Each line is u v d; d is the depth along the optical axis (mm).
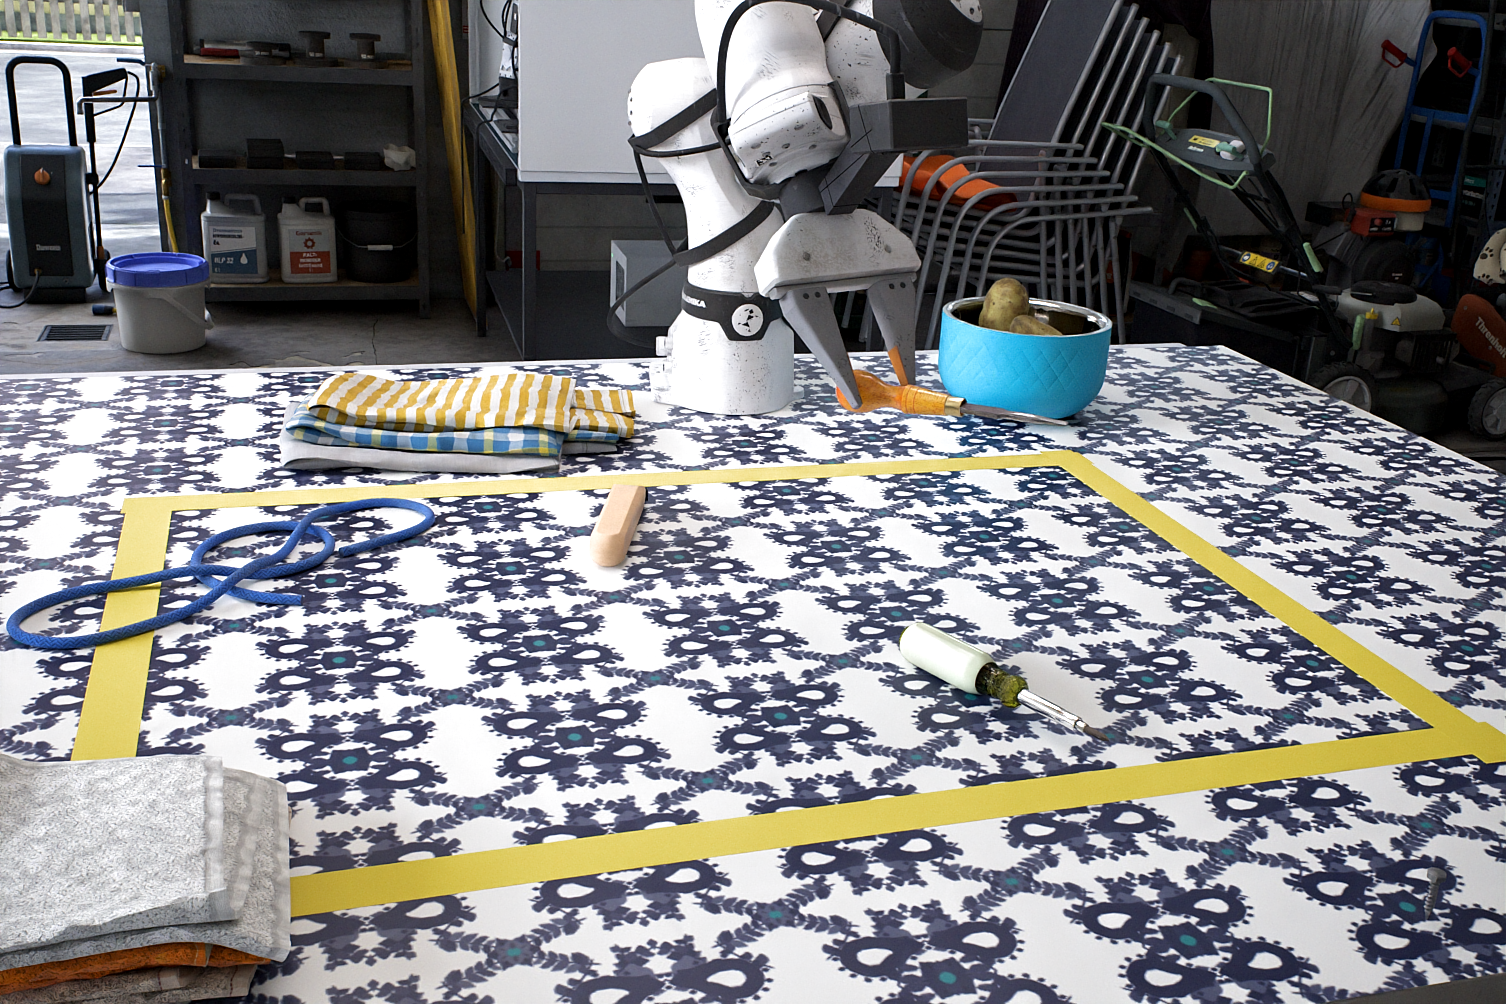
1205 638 1273
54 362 4797
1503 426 4844
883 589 1330
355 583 1281
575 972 826
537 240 5857
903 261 1134
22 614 1178
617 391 1781
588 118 3813
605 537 1331
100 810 860
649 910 881
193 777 897
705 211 1719
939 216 4547
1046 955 863
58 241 5393
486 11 5045
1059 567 1400
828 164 1112
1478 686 1217
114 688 1090
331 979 810
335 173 5304
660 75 1669
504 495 1493
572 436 1602
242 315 5464
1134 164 4758
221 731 1043
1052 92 4751
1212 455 1737
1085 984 841
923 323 5930
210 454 1556
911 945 864
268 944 786
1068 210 4703
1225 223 6219
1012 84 4998
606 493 1514
